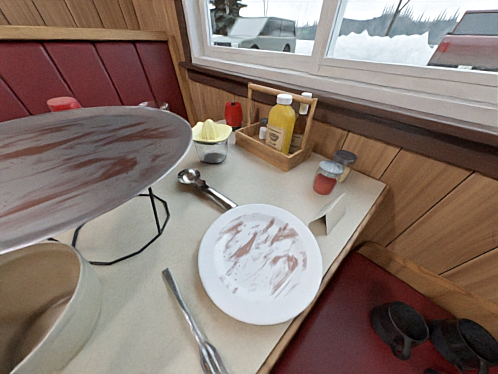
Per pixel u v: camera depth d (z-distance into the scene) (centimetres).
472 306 47.0
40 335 22.1
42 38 69.0
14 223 15.6
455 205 42.8
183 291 27.7
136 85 95.3
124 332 23.7
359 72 47.3
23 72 69.6
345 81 49.4
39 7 92.4
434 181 43.6
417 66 39.1
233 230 35.5
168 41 96.9
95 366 21.3
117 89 90.9
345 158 43.8
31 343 21.5
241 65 71.5
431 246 50.8
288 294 26.1
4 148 25.2
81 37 75.4
